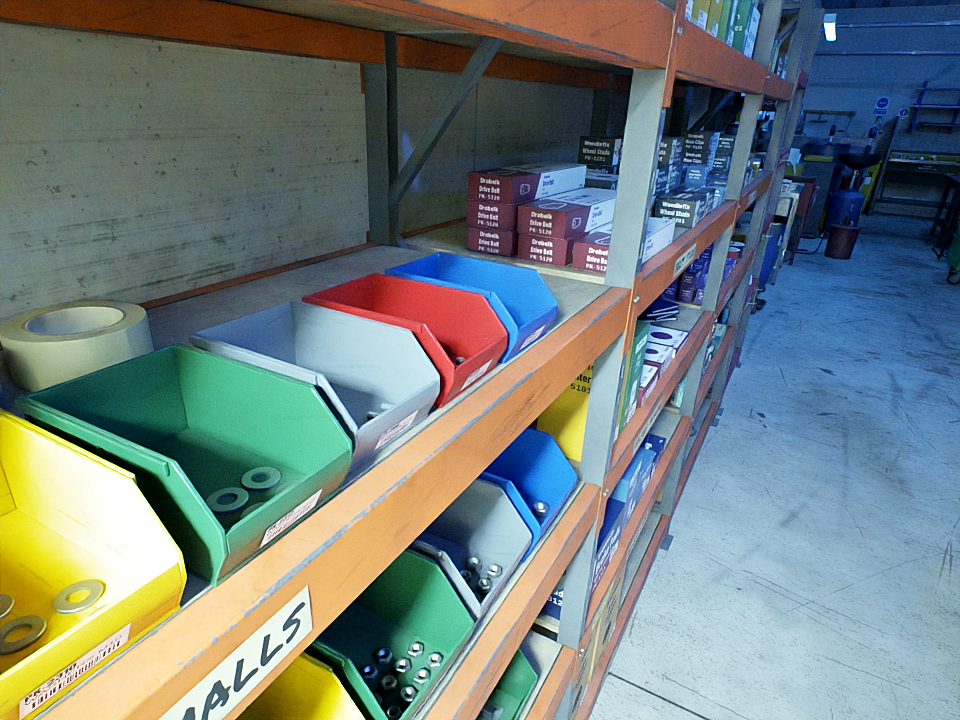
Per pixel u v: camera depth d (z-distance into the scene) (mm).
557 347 671
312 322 541
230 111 800
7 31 574
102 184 680
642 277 962
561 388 704
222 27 713
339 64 949
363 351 521
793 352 4367
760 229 3008
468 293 593
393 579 721
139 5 627
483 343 605
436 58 1090
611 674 1835
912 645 1989
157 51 699
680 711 1733
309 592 359
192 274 807
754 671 1868
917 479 2900
